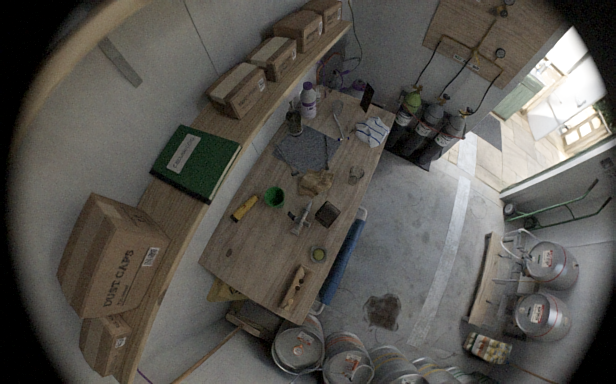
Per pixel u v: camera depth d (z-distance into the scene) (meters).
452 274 1.550
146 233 0.274
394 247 1.641
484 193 1.790
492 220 1.696
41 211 0.157
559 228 1.173
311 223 0.821
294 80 0.469
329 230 0.812
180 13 0.249
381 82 1.418
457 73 0.994
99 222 0.203
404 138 1.883
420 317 1.444
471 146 1.972
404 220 1.711
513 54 0.637
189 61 0.345
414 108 1.319
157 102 0.328
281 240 0.800
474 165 1.893
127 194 0.349
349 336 1.304
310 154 0.912
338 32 0.554
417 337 1.388
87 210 0.211
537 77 1.303
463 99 1.136
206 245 0.791
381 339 1.403
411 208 1.744
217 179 0.366
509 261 1.332
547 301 0.799
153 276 0.321
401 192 1.792
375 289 1.537
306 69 0.491
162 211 0.364
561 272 0.807
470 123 1.272
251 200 0.818
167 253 0.337
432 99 1.302
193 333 0.963
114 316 0.271
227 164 0.376
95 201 0.215
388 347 1.325
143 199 0.372
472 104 1.122
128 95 0.256
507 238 1.464
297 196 0.856
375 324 1.446
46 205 0.165
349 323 1.455
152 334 0.573
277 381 0.944
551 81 1.459
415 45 0.989
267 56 0.407
